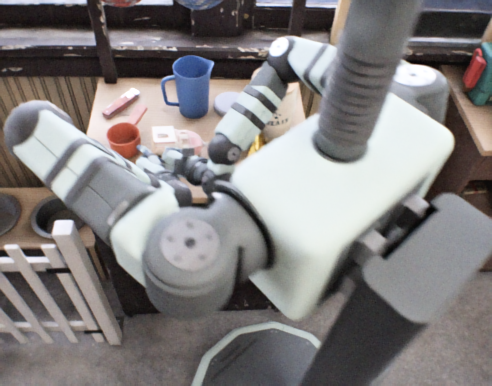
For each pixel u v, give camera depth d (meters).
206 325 1.771
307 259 0.462
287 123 1.250
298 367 1.454
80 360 1.660
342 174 0.505
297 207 0.473
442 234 0.522
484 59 1.314
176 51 1.359
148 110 1.321
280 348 1.488
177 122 1.298
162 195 0.503
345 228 0.468
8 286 1.286
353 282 0.574
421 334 1.802
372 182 0.501
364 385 0.642
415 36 1.465
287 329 1.530
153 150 1.149
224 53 1.375
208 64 1.248
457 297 1.911
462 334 1.810
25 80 1.479
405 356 1.743
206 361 1.449
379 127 0.556
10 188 1.753
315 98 1.619
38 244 1.610
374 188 0.496
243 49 1.372
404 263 0.495
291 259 0.483
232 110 0.903
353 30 0.405
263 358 1.465
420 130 0.557
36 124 0.581
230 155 0.886
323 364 0.685
